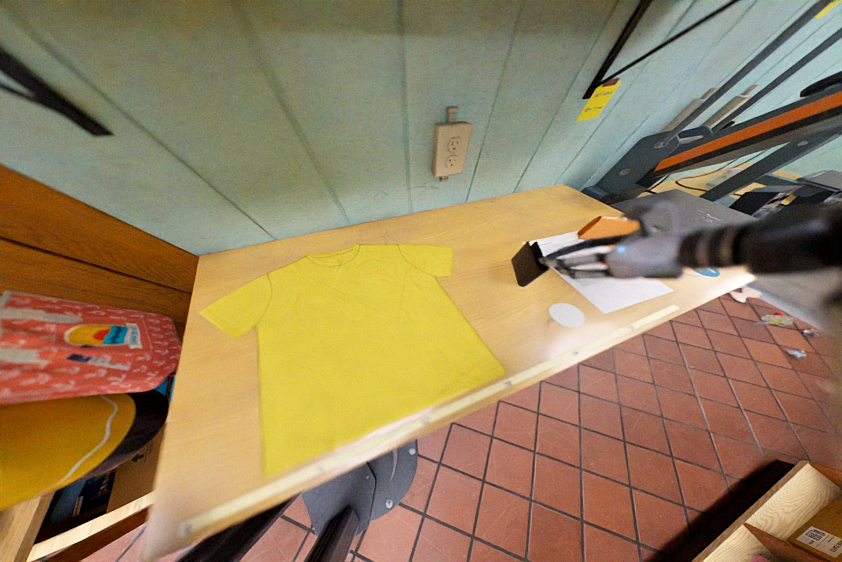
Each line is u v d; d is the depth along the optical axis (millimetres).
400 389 295
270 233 492
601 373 1059
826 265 141
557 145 546
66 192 296
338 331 351
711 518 740
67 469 295
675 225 195
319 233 526
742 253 163
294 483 235
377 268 445
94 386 309
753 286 1436
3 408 281
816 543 621
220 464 245
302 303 386
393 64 292
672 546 702
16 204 290
